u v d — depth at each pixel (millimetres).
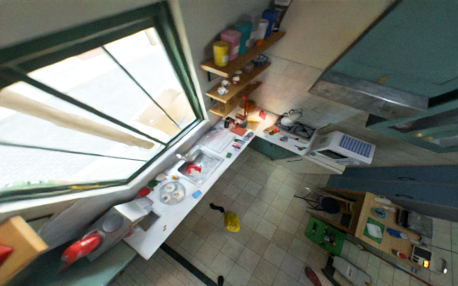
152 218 1030
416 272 1025
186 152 1334
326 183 2029
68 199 559
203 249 1614
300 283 1474
